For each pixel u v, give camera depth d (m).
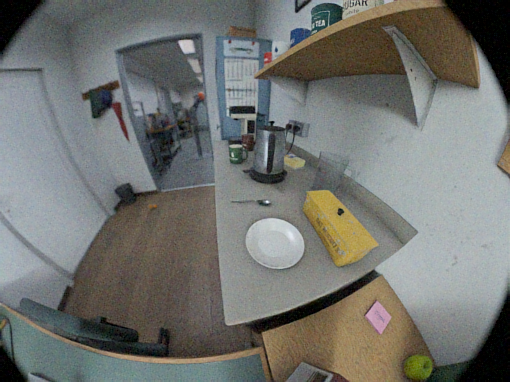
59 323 0.109
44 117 0.533
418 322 0.169
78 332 0.123
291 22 0.492
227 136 1.223
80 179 1.108
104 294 0.786
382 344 0.177
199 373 0.183
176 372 0.177
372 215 0.375
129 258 1.115
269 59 0.485
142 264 1.083
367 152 0.382
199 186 2.225
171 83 4.421
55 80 0.497
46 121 0.567
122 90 1.076
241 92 0.994
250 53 0.798
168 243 1.301
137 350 0.324
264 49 0.790
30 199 0.487
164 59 2.305
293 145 0.844
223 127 1.162
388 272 0.320
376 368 0.135
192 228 1.479
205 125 7.292
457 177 0.122
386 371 0.117
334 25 0.130
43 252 0.550
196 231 1.445
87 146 1.160
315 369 0.139
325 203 0.320
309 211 0.358
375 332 0.210
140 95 2.346
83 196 1.150
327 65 0.312
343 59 0.239
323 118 0.558
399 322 0.203
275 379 0.175
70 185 0.963
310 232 0.334
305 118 0.691
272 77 0.550
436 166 0.172
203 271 1.081
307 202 0.366
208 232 1.437
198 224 1.531
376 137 0.334
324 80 0.475
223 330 0.725
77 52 0.561
